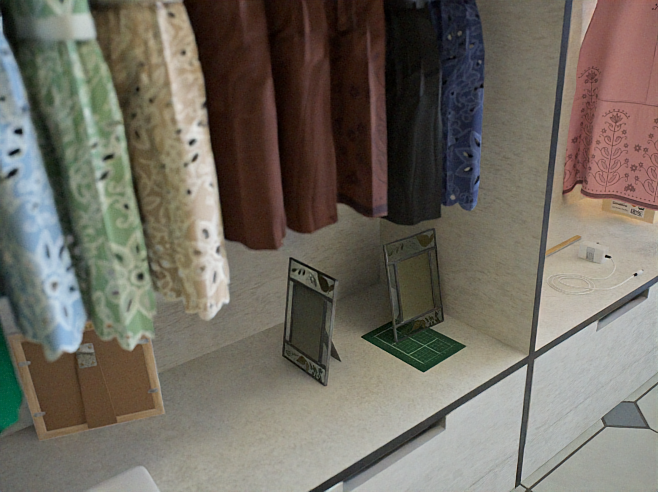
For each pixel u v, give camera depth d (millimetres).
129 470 904
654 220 1791
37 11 535
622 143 1726
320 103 724
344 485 955
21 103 521
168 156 626
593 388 1430
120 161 576
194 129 619
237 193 711
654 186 1680
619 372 1504
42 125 625
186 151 613
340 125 793
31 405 981
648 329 1542
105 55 651
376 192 799
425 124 837
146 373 1022
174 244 680
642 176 1701
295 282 1146
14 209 528
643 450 1412
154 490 864
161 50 580
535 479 1344
